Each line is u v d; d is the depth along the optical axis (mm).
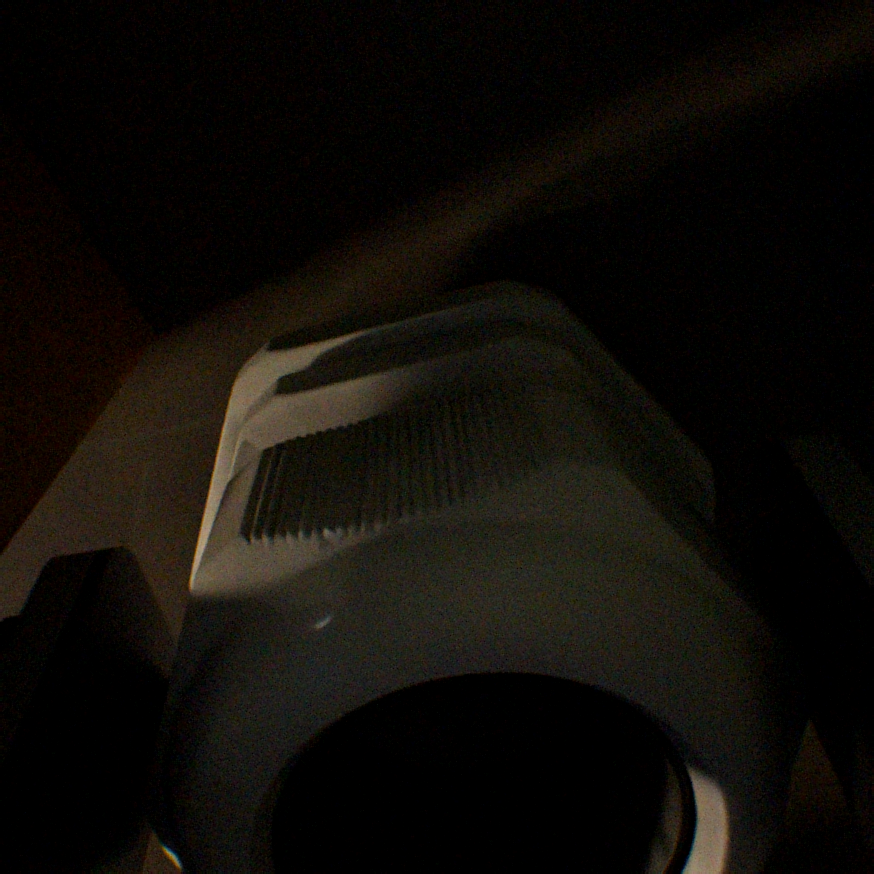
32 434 84
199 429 129
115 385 104
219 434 129
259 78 111
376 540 72
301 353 108
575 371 102
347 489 79
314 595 71
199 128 113
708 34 112
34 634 83
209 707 73
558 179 118
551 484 74
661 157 118
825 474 83
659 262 123
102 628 87
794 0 111
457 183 118
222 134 114
